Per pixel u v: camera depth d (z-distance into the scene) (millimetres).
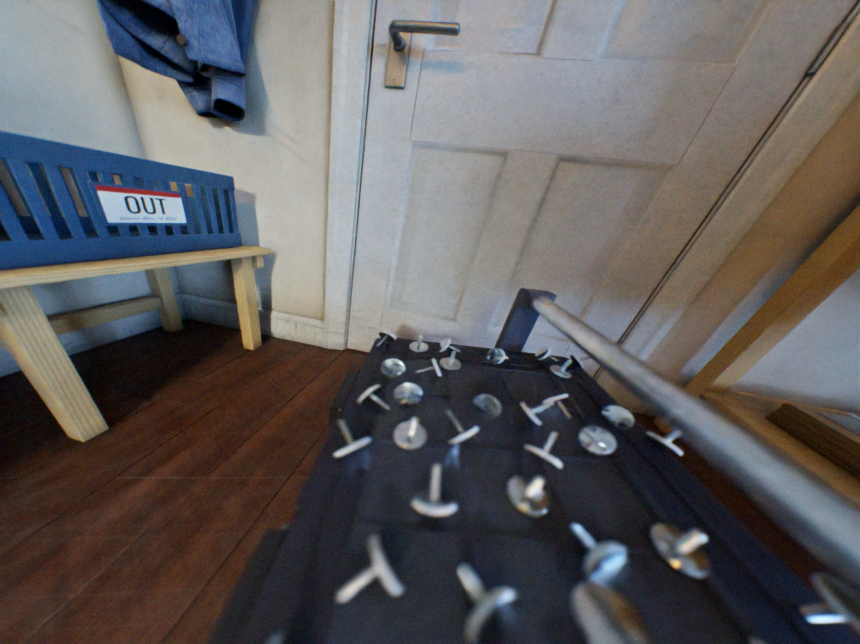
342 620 130
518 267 672
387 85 545
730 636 142
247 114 629
